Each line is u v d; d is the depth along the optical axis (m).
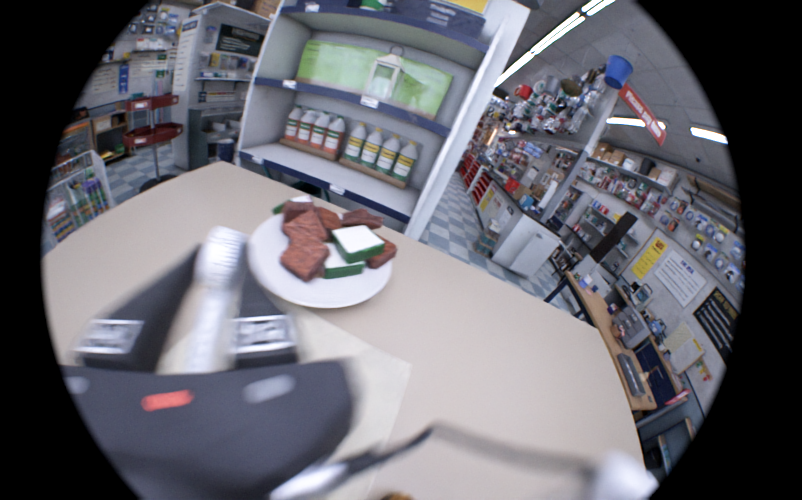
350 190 0.786
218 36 1.131
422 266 0.582
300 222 0.390
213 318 0.125
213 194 0.486
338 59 0.714
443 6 0.483
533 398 0.347
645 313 1.607
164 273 0.070
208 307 0.125
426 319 0.439
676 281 1.257
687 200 1.154
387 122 0.935
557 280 3.412
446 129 0.620
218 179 0.550
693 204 1.044
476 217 4.145
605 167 3.159
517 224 2.467
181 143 1.694
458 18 0.505
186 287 0.085
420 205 0.769
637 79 0.883
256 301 0.075
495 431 0.274
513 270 2.841
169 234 0.324
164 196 0.391
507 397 0.338
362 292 0.381
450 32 0.449
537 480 0.195
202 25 0.853
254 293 0.080
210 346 0.118
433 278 0.558
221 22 1.017
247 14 1.124
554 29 1.146
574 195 3.911
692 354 0.691
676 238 1.351
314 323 0.340
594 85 1.339
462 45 0.501
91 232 0.187
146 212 0.324
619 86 0.810
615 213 2.648
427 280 0.543
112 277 0.185
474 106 0.801
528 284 2.759
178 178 0.472
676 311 1.153
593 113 1.556
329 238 0.494
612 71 0.754
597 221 3.215
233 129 1.973
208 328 0.121
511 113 4.309
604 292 2.109
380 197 0.830
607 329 1.010
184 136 1.631
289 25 0.541
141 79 1.177
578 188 3.709
